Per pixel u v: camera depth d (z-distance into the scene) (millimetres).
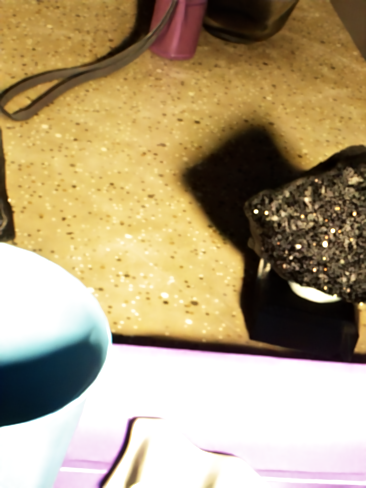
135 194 424
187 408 324
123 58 505
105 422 314
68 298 247
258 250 361
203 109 500
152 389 318
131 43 534
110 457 306
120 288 374
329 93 557
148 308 370
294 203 344
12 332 258
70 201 406
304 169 483
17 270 250
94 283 371
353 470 333
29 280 251
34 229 385
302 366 336
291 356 374
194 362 321
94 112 467
